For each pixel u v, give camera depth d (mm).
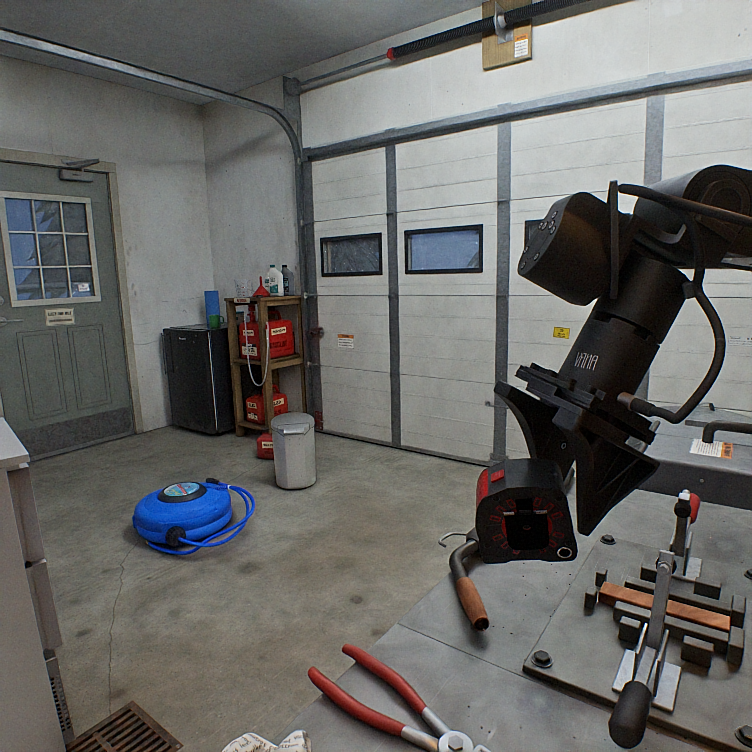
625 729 327
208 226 4539
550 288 376
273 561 2230
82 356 3766
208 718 1407
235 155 4198
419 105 3154
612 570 598
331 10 2839
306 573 2133
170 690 1509
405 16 2932
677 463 964
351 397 3824
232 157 4223
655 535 689
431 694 436
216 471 3311
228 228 4397
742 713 387
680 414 326
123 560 2251
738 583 558
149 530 2340
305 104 3678
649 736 382
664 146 2382
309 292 3891
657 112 2371
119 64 2628
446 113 3059
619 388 366
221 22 2923
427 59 3068
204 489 2547
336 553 2285
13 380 3402
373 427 3747
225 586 2049
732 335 2352
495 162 2885
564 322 2813
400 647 495
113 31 2946
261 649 1686
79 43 3066
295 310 4086
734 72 2131
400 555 2255
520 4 2661
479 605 519
